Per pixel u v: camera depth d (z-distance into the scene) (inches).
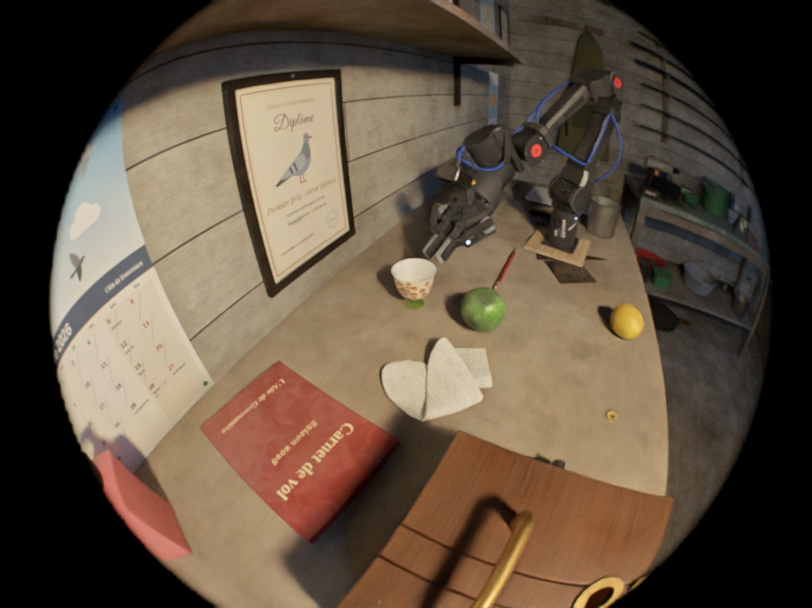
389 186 29.39
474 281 23.61
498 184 20.22
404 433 13.95
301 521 9.98
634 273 24.33
